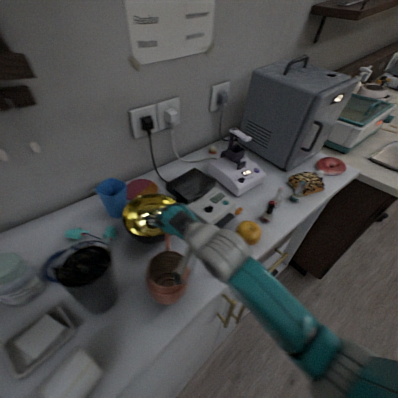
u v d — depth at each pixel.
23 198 0.628
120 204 0.645
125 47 0.587
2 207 0.612
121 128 0.688
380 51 1.597
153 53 0.636
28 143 0.566
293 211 0.749
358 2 0.975
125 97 0.647
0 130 0.525
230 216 0.666
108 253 0.452
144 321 0.505
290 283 1.450
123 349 0.473
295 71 0.815
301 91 0.726
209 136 0.971
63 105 0.567
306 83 0.747
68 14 0.498
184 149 0.913
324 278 1.492
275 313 0.318
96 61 0.563
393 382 0.218
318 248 1.288
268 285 0.331
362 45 1.444
